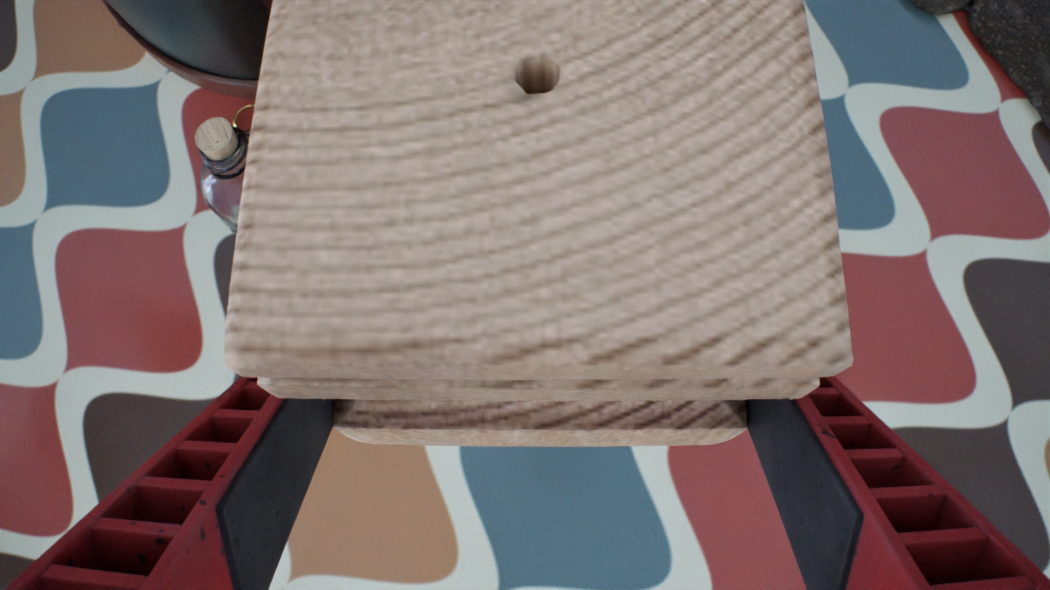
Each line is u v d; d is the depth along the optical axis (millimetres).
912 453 107
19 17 451
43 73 436
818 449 112
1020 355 367
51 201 408
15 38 445
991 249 385
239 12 341
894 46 424
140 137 418
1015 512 343
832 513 104
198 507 95
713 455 358
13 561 348
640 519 350
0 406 372
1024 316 373
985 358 367
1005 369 365
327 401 149
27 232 403
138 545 90
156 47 412
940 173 399
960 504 94
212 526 96
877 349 371
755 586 339
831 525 104
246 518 105
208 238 398
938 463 353
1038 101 404
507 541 349
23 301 390
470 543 349
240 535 103
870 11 432
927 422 359
